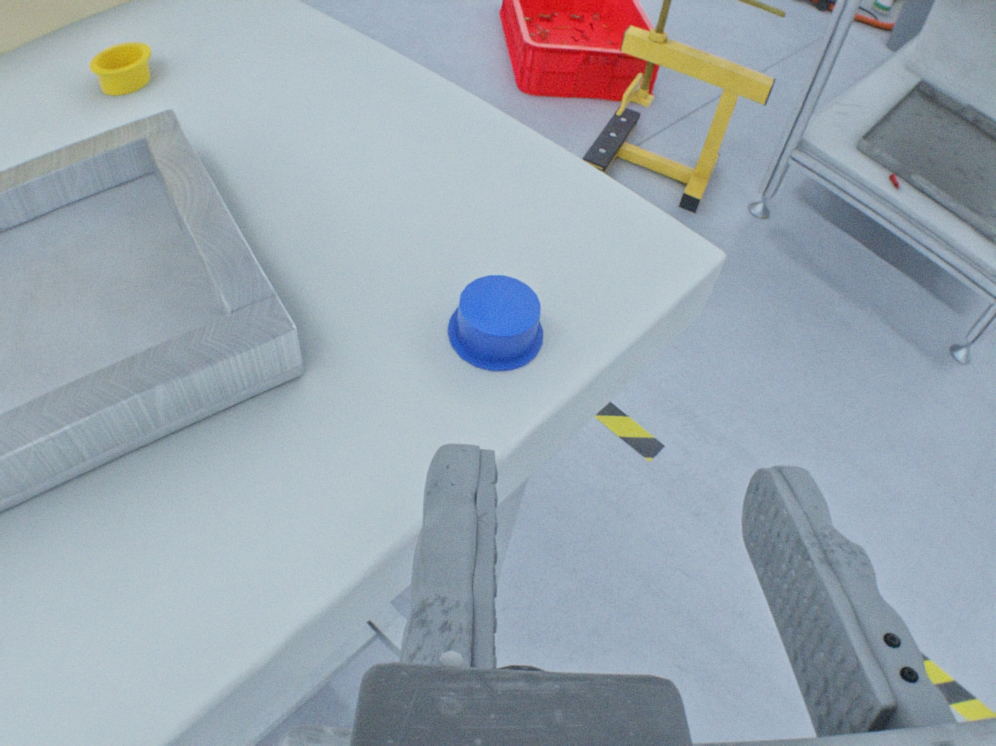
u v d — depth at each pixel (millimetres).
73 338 220
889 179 1528
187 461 205
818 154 1573
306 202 278
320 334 239
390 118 318
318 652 202
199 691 166
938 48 1845
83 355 216
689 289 272
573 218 287
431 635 107
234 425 215
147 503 195
